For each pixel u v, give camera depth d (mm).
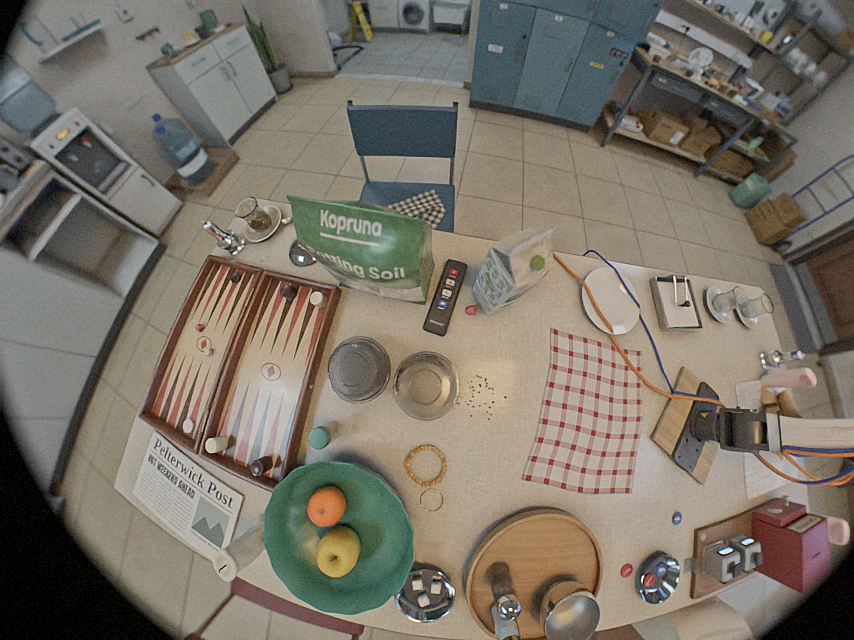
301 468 254
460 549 255
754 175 1749
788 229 1440
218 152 1526
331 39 2736
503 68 1768
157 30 916
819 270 1319
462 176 1682
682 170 2102
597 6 1234
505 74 1809
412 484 308
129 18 707
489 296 396
